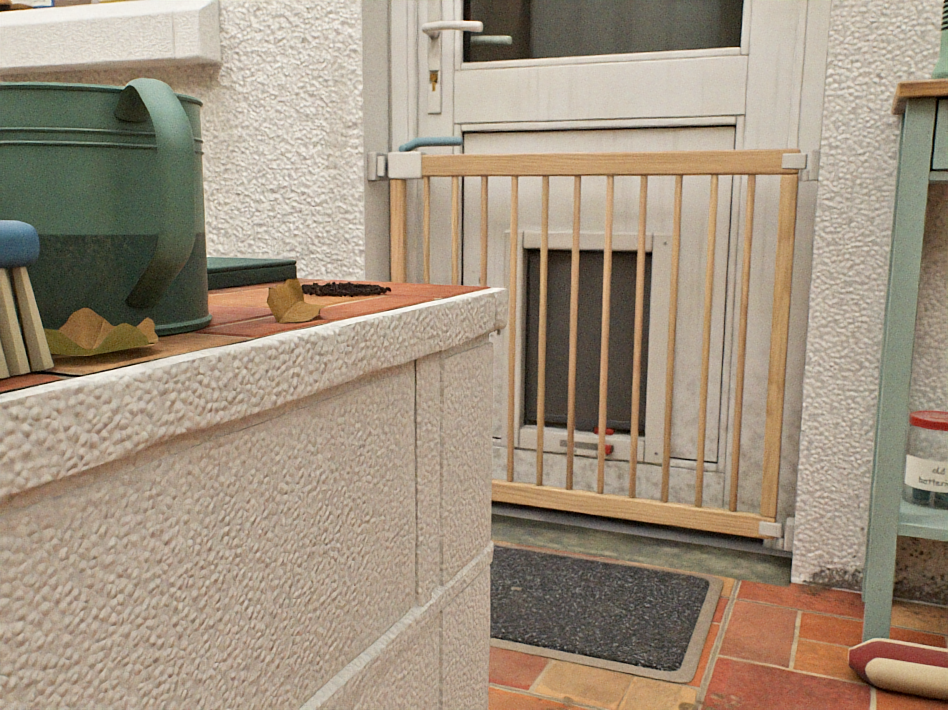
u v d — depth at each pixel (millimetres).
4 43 2162
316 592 532
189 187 408
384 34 1973
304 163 1983
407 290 713
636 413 1819
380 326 556
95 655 376
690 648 1438
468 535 735
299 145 1979
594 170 1775
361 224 1952
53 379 347
